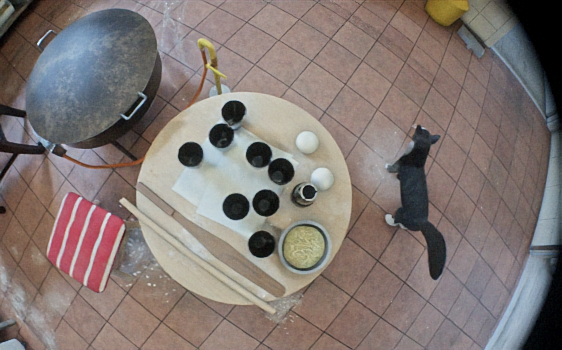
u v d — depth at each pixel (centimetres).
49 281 120.6
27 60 138.9
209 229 94.1
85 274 92.6
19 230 124.1
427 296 117.7
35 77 90.3
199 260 90.6
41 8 145.9
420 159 99.5
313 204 94.9
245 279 91.9
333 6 139.7
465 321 114.4
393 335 115.5
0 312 117.2
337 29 137.2
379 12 139.6
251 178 96.1
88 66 86.5
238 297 91.1
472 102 131.7
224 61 134.4
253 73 133.3
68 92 86.0
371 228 123.0
